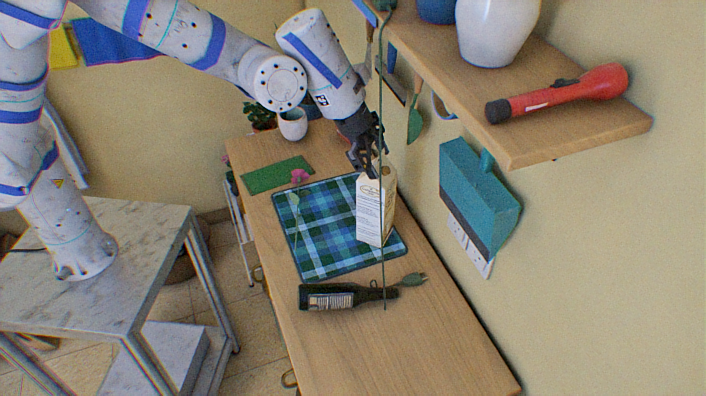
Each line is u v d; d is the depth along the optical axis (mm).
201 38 853
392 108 1275
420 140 1158
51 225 1077
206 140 2097
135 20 794
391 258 1199
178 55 866
